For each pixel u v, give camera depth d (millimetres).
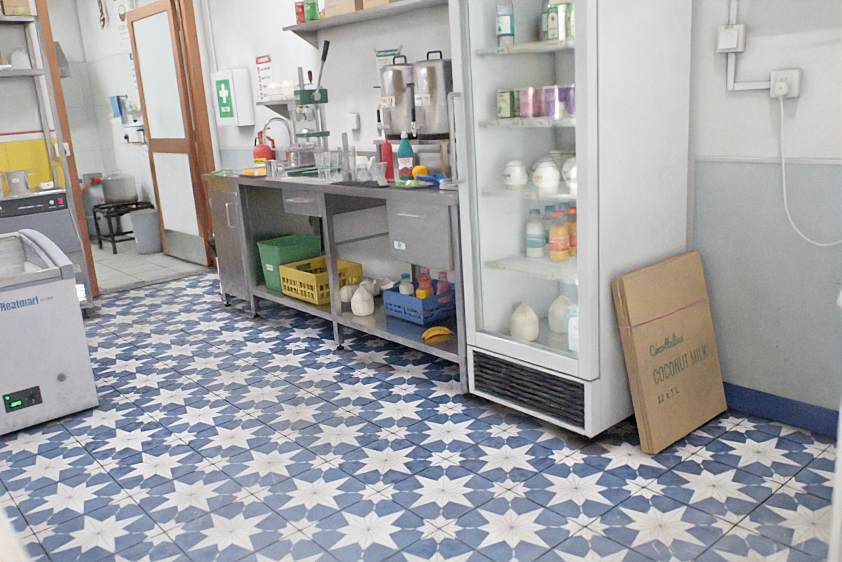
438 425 2839
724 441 2561
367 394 3183
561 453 2558
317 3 4144
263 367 3598
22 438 2983
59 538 2253
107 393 3403
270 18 4740
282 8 4608
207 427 2965
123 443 2873
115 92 7164
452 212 2881
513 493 2326
